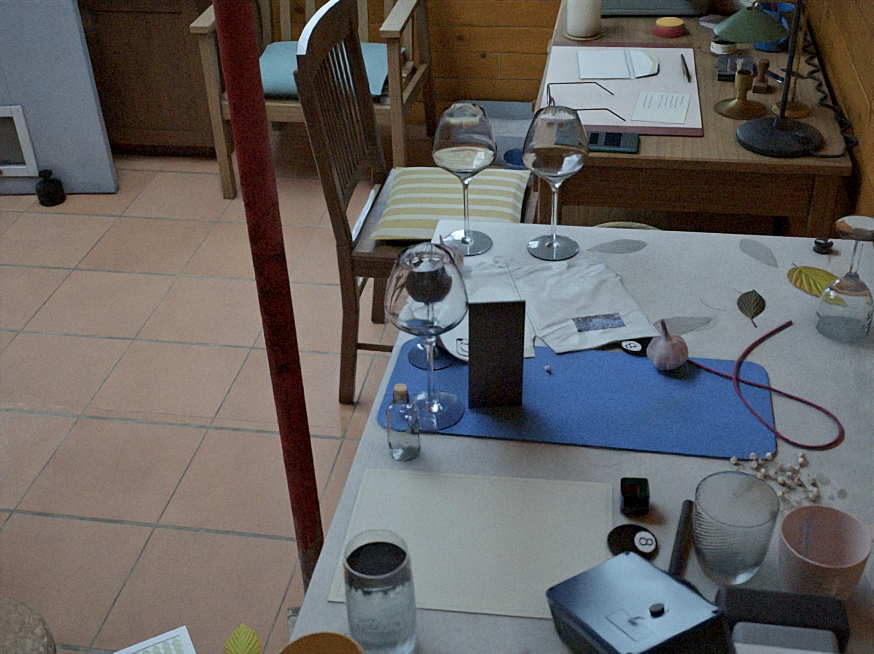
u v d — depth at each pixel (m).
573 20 2.446
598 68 2.291
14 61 3.347
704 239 1.735
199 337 2.872
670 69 2.282
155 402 2.644
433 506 1.247
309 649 1.026
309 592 1.147
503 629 1.096
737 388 1.397
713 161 1.928
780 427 1.342
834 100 2.209
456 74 3.841
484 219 2.350
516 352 1.342
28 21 3.272
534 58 3.759
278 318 1.608
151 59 3.570
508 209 2.392
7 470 2.453
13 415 2.622
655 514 1.224
